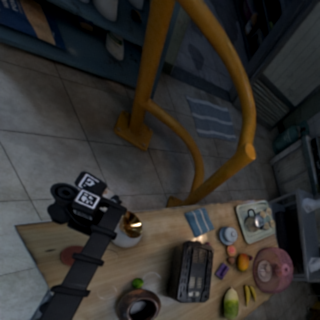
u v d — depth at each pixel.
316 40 1.614
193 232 0.913
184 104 1.715
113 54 1.195
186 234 0.886
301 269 3.040
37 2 0.969
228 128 2.104
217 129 1.982
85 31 1.108
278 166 2.619
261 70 1.804
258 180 2.453
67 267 0.581
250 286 1.161
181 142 1.665
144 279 0.739
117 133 1.285
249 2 2.389
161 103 1.555
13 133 0.962
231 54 0.816
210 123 1.916
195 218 0.915
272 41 1.629
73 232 0.596
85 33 1.107
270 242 1.381
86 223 0.387
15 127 0.968
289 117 2.750
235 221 1.130
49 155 1.052
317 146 2.219
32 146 1.007
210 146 1.904
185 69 1.749
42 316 0.302
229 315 0.935
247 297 1.129
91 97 1.211
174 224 0.846
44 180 1.031
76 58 1.069
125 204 1.310
